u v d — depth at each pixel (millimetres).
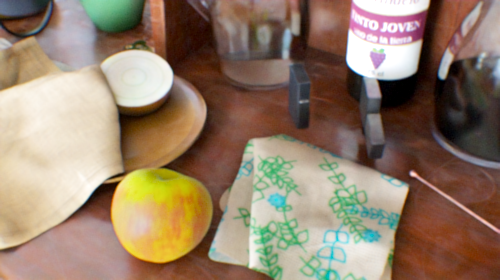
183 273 427
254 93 621
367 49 553
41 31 756
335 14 654
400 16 522
